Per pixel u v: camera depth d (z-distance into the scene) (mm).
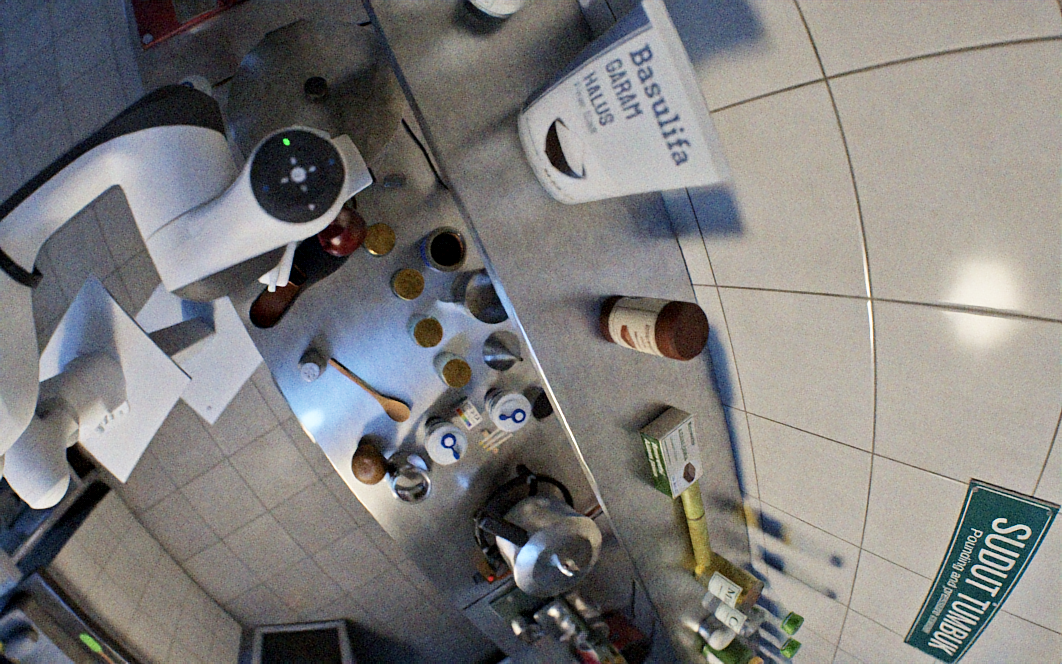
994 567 231
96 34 865
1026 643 178
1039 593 173
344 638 1554
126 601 877
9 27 571
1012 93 124
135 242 1153
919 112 194
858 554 442
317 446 1585
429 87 349
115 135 184
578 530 884
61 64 810
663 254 493
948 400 265
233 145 694
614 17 379
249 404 1443
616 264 464
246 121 514
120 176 204
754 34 272
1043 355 167
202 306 1309
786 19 240
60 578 639
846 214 294
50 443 349
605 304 458
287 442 1527
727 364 539
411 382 939
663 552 577
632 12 230
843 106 246
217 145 247
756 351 479
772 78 285
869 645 470
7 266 132
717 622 665
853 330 341
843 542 464
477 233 391
